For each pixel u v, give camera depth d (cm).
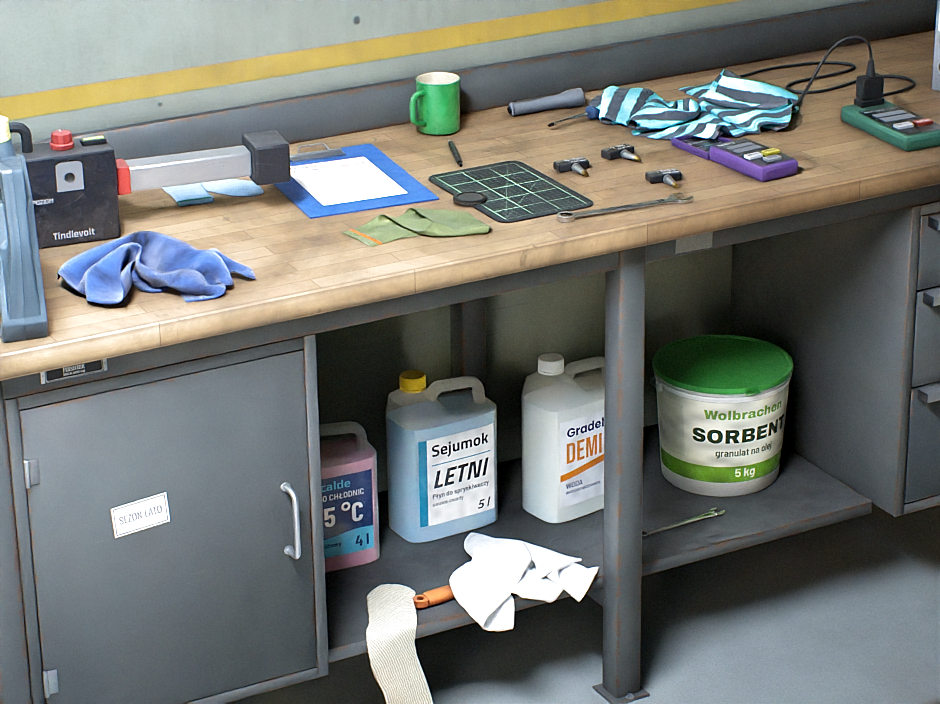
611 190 424.6
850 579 488.3
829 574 490.3
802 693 449.3
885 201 438.7
